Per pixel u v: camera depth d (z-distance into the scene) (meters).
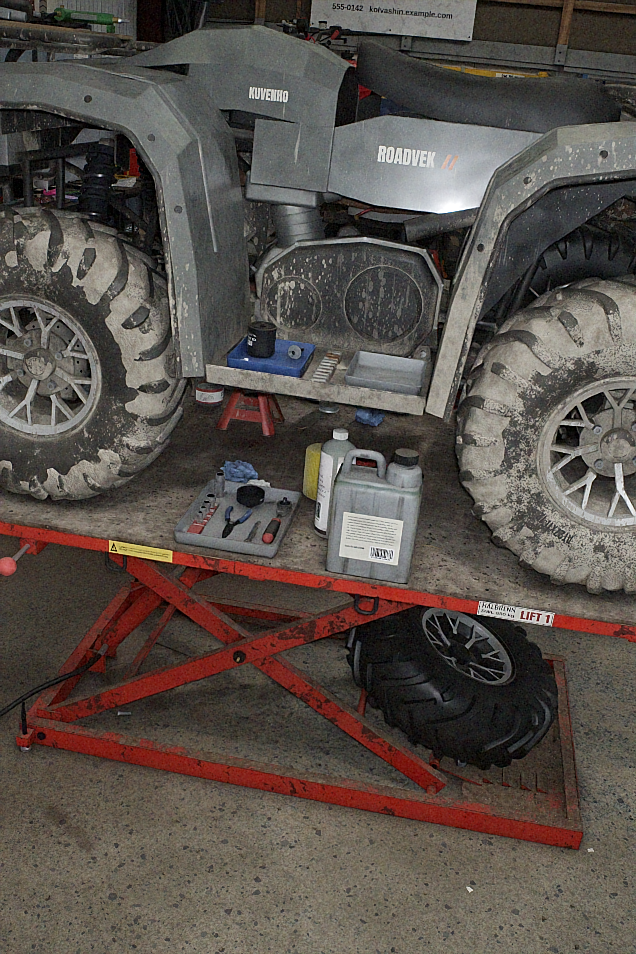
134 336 1.886
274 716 2.779
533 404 1.767
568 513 1.870
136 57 2.073
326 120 2.035
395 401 1.841
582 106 1.965
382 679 2.475
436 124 2.007
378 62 2.044
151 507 2.166
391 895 2.191
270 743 2.664
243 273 2.155
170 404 1.985
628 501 1.859
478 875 2.270
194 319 1.838
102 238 1.913
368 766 2.609
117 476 2.038
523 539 1.889
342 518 1.895
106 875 2.170
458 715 2.402
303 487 2.280
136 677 2.494
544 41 7.984
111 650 2.891
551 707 2.582
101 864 2.200
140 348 1.895
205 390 2.813
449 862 2.302
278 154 2.073
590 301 1.723
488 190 1.766
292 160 2.072
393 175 2.049
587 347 1.703
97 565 3.516
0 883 2.117
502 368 1.756
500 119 2.004
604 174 1.562
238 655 2.360
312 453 2.220
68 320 1.921
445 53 8.119
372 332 2.185
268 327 2.076
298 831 2.357
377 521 1.883
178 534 1.999
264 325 2.088
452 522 2.226
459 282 1.727
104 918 2.057
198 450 2.512
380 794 2.415
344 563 1.936
